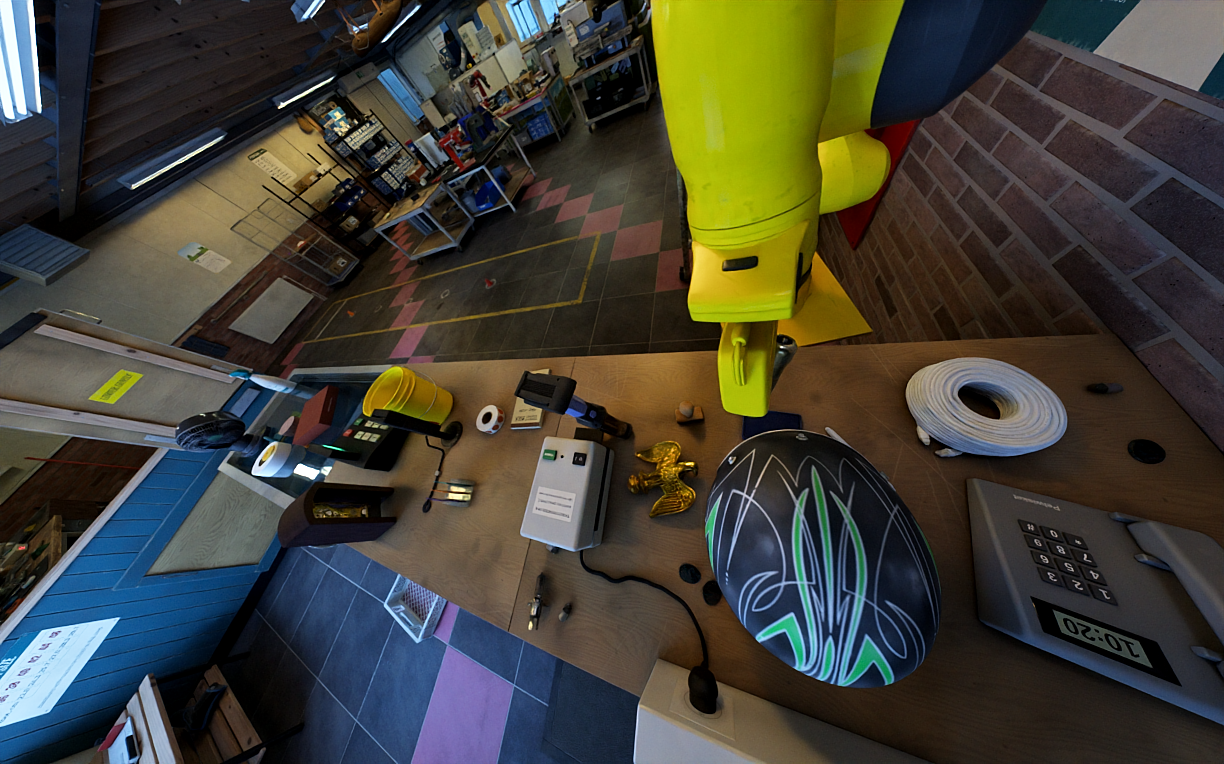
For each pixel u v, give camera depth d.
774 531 0.267
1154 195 0.369
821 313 0.683
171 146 3.706
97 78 1.981
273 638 1.797
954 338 0.724
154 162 3.287
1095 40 0.414
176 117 3.165
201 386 1.830
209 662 1.657
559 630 0.491
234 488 1.909
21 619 1.257
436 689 1.291
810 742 0.298
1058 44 0.466
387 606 1.521
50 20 1.389
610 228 2.840
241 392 2.000
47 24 1.473
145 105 2.703
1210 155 0.322
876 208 1.051
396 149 6.609
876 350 0.535
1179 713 0.253
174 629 1.669
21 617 1.258
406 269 4.638
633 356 0.751
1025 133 0.529
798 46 0.106
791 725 0.320
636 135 3.897
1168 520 0.312
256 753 1.258
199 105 3.325
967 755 0.285
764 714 0.332
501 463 0.731
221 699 1.500
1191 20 0.326
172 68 2.575
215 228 4.457
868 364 0.528
